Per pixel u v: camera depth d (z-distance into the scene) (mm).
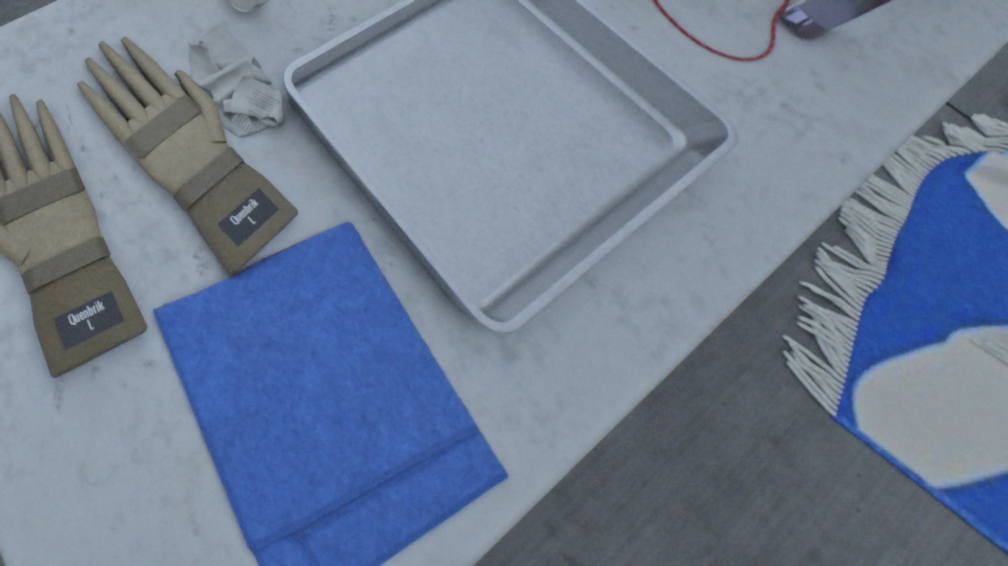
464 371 522
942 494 1068
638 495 1062
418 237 539
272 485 469
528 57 689
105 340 506
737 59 695
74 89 661
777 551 1025
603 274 567
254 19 716
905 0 748
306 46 697
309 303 540
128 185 604
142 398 506
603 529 1036
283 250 568
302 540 455
